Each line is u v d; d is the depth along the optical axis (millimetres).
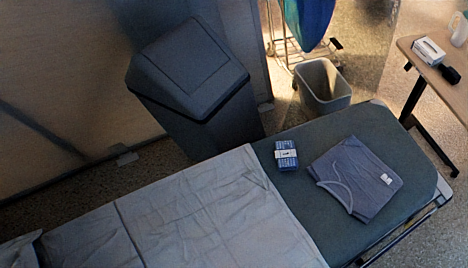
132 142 1252
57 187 1073
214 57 918
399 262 1643
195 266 715
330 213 944
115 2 750
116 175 1210
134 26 854
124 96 1037
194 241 738
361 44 2324
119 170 1225
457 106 1147
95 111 988
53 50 719
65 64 776
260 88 1588
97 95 946
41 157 943
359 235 954
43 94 789
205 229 763
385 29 2553
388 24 2608
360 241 946
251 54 1337
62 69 780
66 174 1092
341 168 1013
